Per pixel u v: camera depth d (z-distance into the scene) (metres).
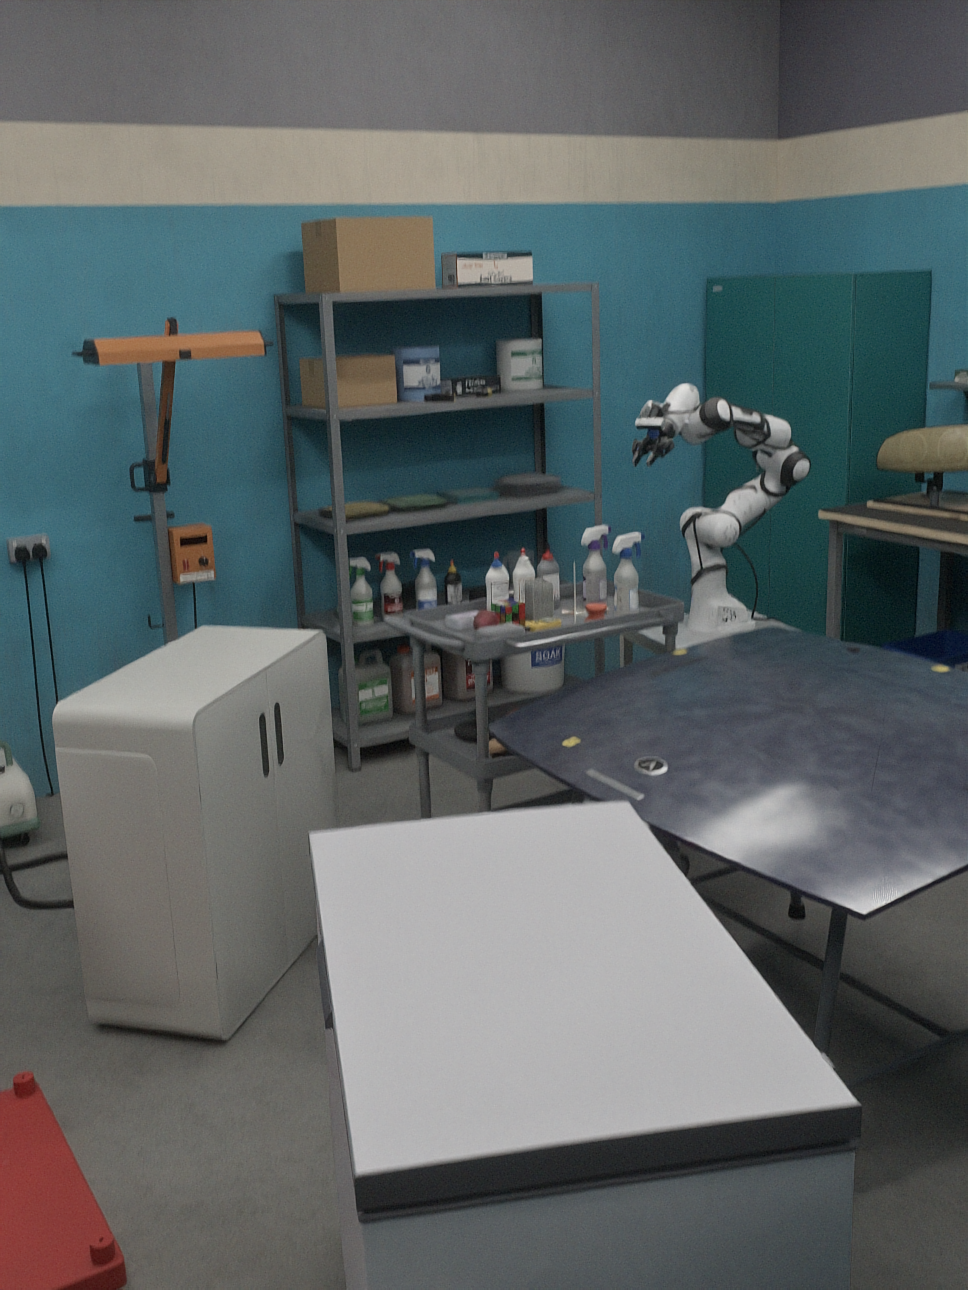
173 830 3.225
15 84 4.563
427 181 5.403
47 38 4.585
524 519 5.965
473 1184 1.551
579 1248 1.602
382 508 5.218
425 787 4.061
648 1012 1.835
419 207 5.408
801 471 4.319
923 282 5.601
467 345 5.645
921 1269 2.540
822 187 6.066
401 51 5.237
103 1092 3.199
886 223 5.788
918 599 5.970
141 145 4.813
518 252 5.334
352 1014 1.862
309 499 5.420
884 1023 3.368
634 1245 1.614
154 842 3.244
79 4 4.615
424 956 2.011
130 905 3.312
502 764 3.719
